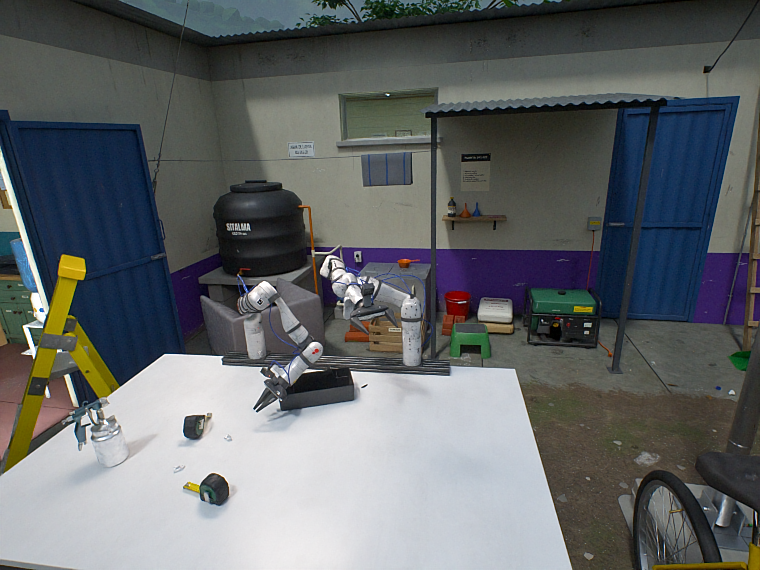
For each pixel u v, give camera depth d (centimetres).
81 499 138.9
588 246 419.1
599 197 403.1
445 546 117.9
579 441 262.6
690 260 405.5
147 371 219.0
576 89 379.4
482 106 314.7
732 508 176.2
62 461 156.6
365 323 421.3
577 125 388.1
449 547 117.6
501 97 394.1
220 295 409.8
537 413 290.9
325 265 196.3
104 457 150.8
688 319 420.6
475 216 422.9
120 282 325.6
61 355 234.2
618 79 370.4
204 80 436.8
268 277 394.2
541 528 122.2
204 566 114.9
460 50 388.9
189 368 220.4
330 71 418.5
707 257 399.5
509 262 440.3
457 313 438.7
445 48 391.0
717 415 281.7
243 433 168.2
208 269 453.3
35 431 292.4
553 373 339.6
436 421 170.9
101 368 252.3
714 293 408.1
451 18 372.5
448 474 143.4
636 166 389.7
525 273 440.3
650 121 281.1
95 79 312.6
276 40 421.9
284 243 395.5
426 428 167.0
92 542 123.3
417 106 760.4
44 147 270.7
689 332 400.4
